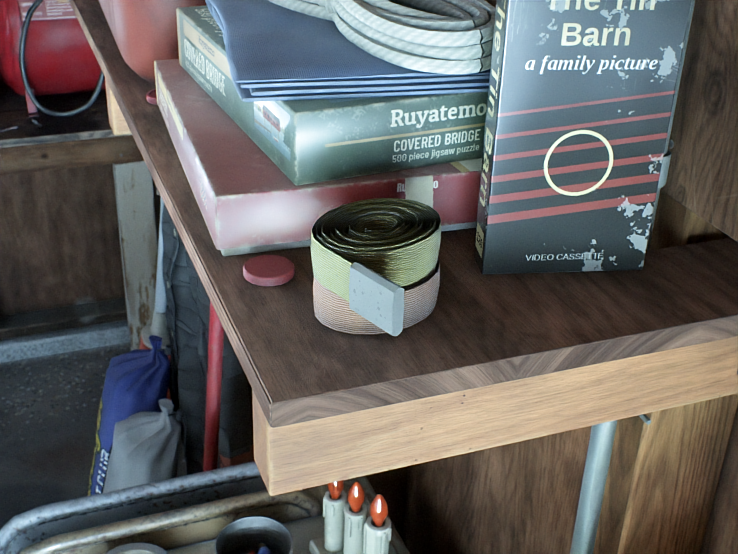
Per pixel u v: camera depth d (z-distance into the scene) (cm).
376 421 60.4
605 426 77.2
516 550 122.9
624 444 80.2
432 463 145.3
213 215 63.2
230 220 62.9
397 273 55.2
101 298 335.3
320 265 55.3
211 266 63.3
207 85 77.9
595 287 62.4
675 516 83.6
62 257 323.7
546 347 56.2
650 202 62.3
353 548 127.3
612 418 67.7
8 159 236.8
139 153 247.5
